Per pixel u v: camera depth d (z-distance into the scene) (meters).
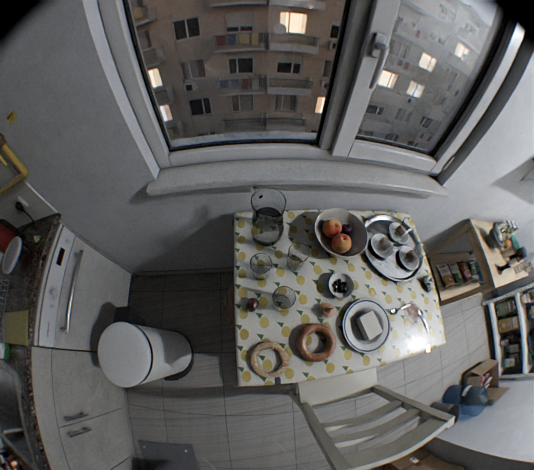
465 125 0.381
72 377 0.606
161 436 0.974
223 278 1.464
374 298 0.665
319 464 0.929
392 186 0.633
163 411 1.059
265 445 1.002
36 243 0.544
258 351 0.580
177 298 1.391
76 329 0.719
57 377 0.509
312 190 0.732
